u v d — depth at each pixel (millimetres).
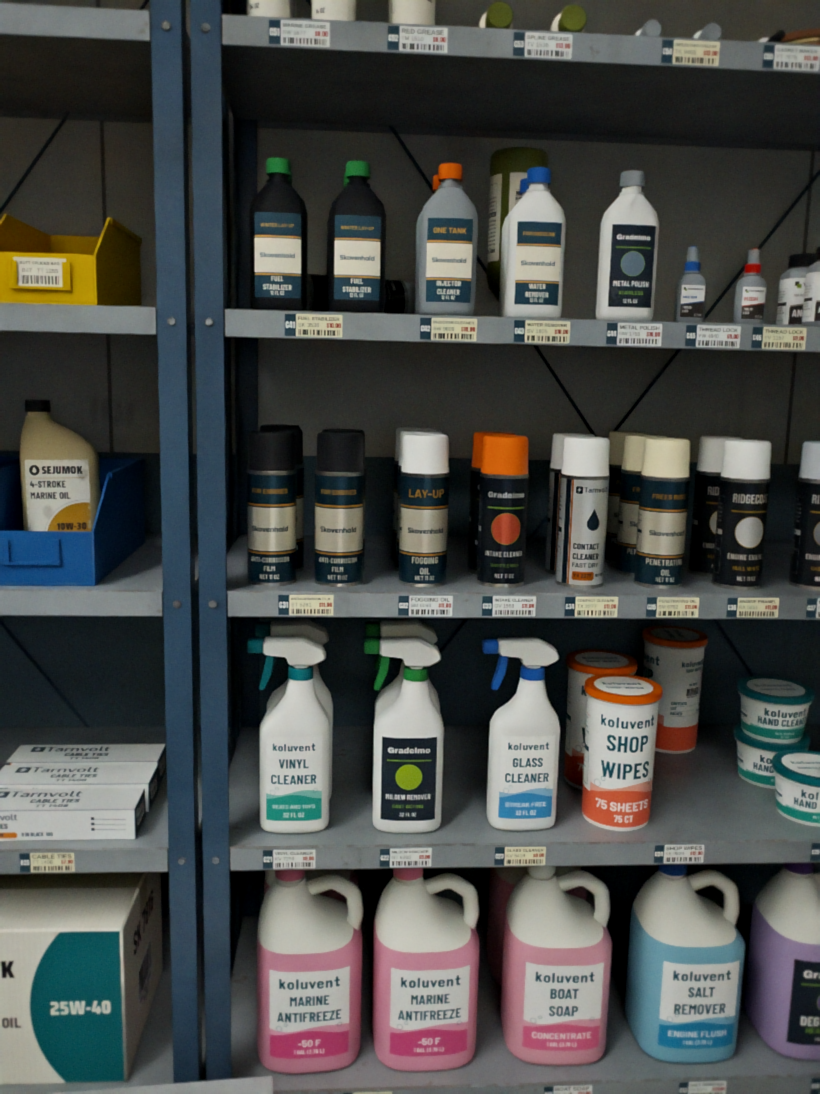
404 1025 1385
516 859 1321
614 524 1469
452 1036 1395
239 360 1625
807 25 1612
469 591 1262
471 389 1676
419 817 1332
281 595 1234
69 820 1294
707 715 1808
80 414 1636
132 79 1358
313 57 1246
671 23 1596
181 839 1281
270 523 1249
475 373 1672
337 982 1372
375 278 1210
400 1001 1379
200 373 1180
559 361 1678
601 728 1350
